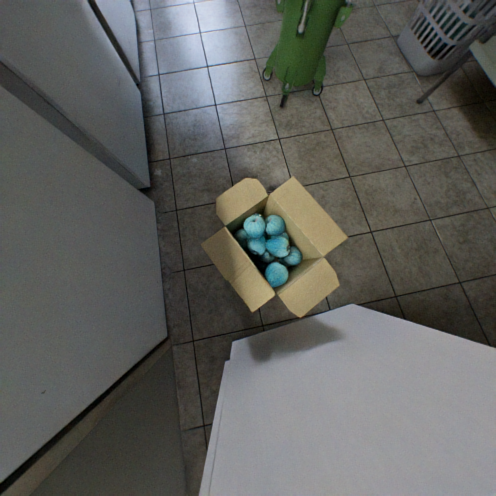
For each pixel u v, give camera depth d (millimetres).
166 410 543
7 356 226
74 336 314
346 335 473
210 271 722
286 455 230
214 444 277
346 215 771
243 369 458
